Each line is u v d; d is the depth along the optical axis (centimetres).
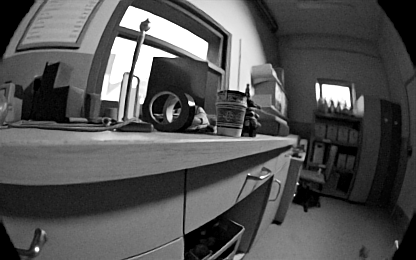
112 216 12.3
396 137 55.3
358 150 123.4
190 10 79.3
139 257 14.8
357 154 124.5
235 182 32.8
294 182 111.7
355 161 136.5
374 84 102.1
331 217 106.5
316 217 115.7
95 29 36.8
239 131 30.9
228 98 29.0
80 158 7.8
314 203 150.0
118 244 12.5
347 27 96.4
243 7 127.9
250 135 37.2
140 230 15.2
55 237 5.7
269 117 84.7
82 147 7.9
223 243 67.0
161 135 18.0
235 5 114.2
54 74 21.8
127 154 11.0
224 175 28.5
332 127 160.6
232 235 63.2
